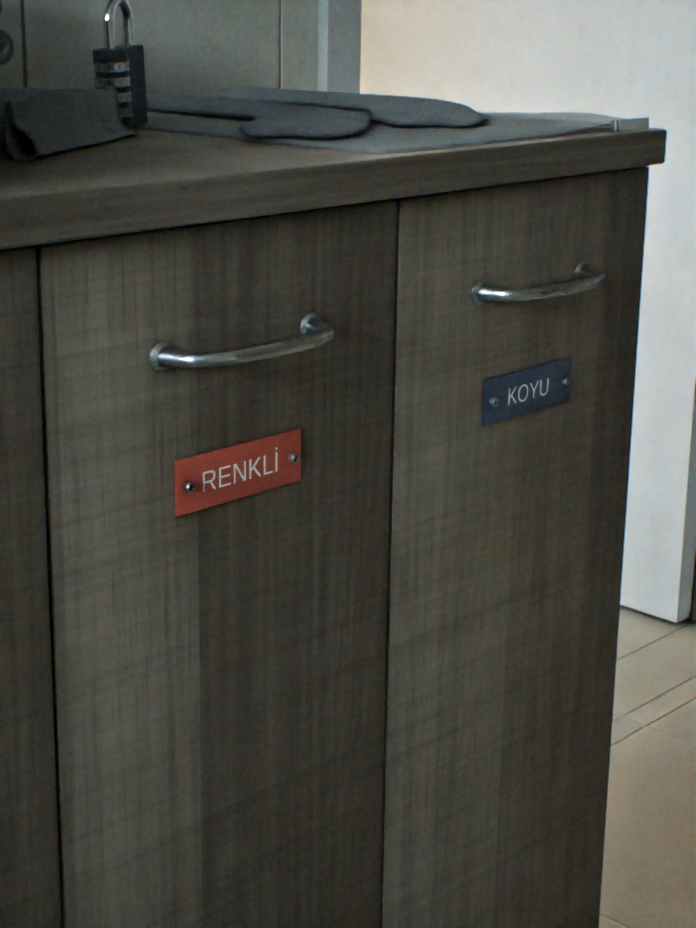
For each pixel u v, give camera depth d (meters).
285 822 1.163
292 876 1.182
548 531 1.335
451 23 2.782
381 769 1.234
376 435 1.150
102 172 0.975
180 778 1.075
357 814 1.224
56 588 0.964
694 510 2.655
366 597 1.179
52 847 1.003
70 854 1.016
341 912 1.234
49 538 0.955
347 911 1.239
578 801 1.459
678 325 2.578
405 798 1.264
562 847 1.454
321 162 1.044
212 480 1.038
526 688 1.358
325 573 1.140
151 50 1.489
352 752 1.204
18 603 0.945
